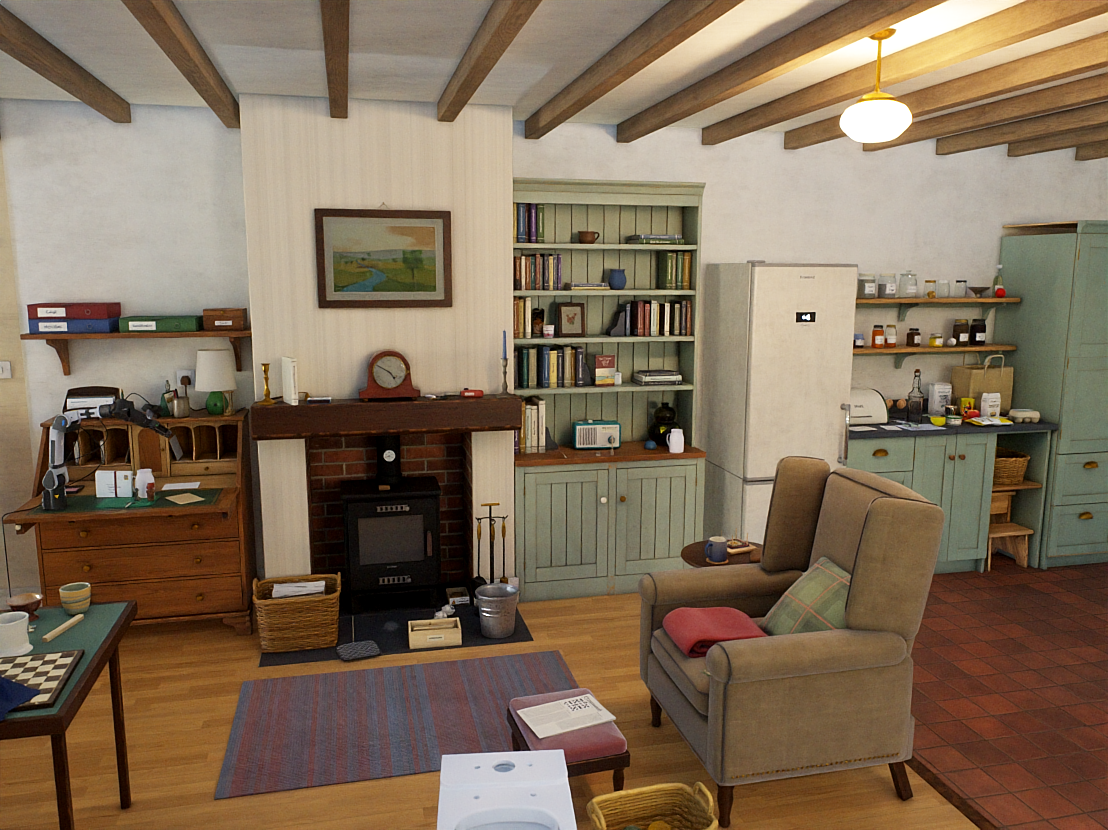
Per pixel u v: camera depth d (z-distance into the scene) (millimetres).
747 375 4721
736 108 4441
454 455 5003
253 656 4148
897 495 3054
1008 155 5547
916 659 4138
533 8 2450
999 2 2677
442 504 5033
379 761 3257
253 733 3450
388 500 4554
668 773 3194
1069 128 4434
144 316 4460
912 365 5646
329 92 3596
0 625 2465
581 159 4935
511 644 4290
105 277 4467
